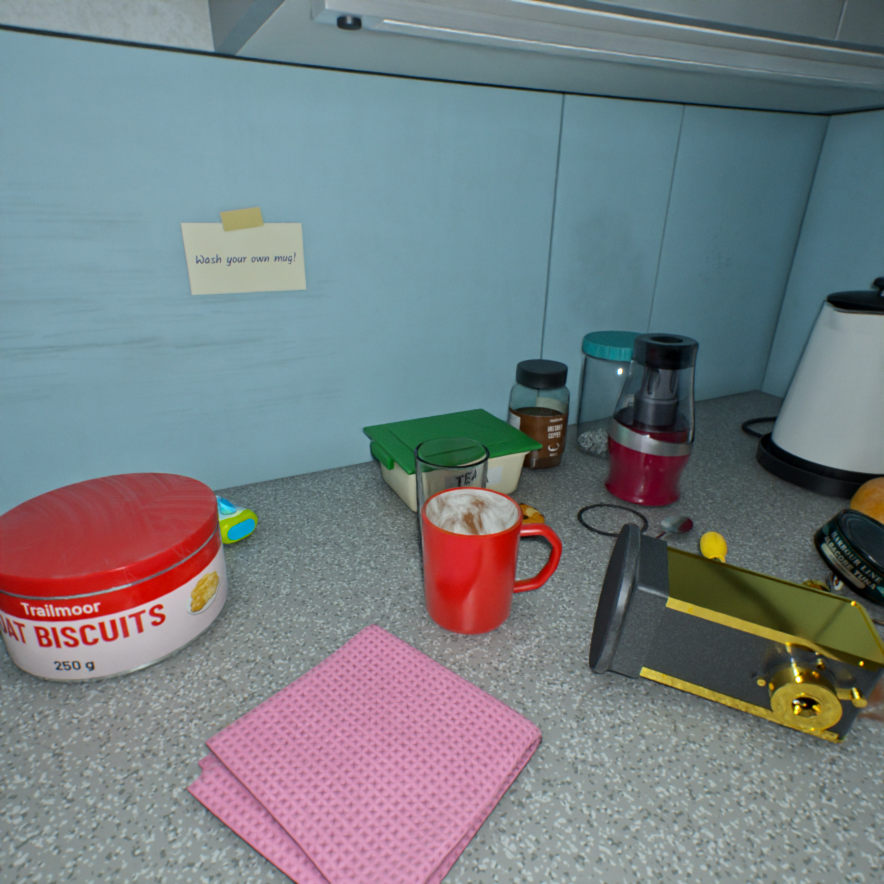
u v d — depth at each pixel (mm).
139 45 540
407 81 641
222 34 509
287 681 431
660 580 398
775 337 1064
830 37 489
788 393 765
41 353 581
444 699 402
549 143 741
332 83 610
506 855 322
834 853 329
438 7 396
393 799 337
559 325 847
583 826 338
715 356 1019
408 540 606
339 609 505
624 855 324
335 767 355
